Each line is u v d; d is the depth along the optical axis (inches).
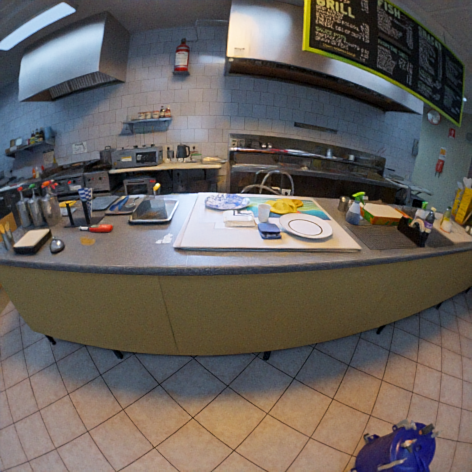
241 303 34.44
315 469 22.46
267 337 40.79
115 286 29.78
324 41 36.67
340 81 92.64
